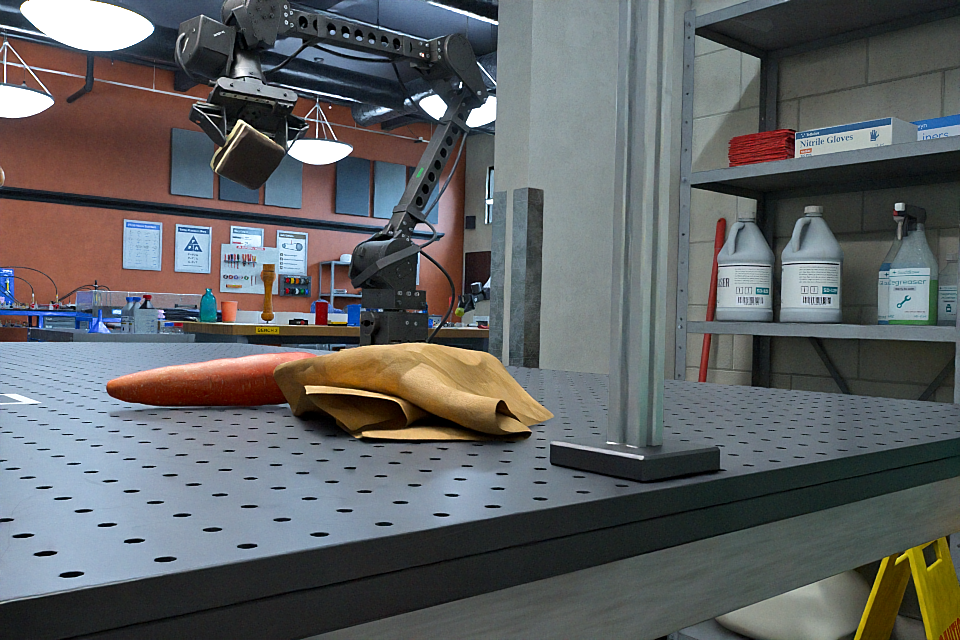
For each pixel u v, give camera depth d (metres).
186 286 12.242
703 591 0.415
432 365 0.551
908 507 0.564
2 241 10.772
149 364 1.154
